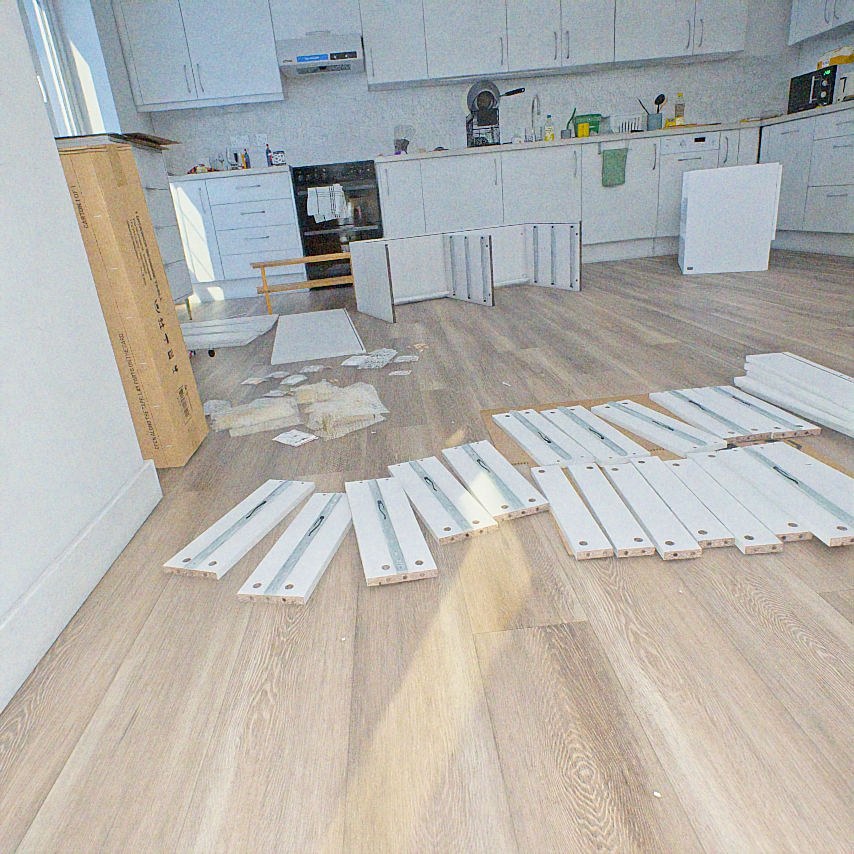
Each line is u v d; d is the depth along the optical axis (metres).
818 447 1.320
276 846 0.594
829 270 3.469
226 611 0.958
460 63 4.488
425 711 0.734
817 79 4.107
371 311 3.420
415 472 1.351
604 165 4.495
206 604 0.981
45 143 1.078
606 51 4.524
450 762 0.665
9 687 0.814
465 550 1.062
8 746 0.742
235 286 4.723
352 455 1.517
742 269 3.720
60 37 3.929
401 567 0.993
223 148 4.857
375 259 3.176
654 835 0.571
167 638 0.909
